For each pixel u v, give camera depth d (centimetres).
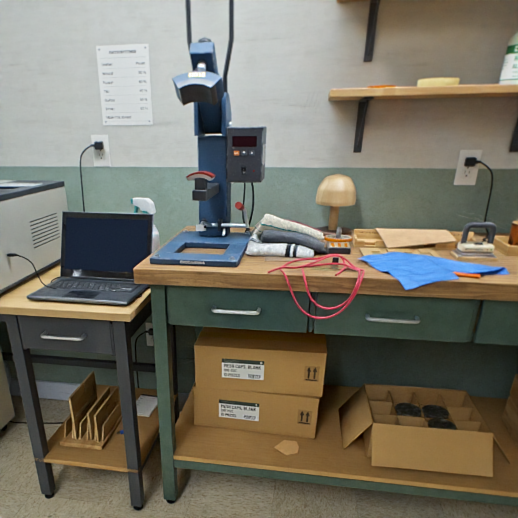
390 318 134.0
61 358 221.2
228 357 172.1
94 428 183.8
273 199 190.0
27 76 187.7
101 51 178.8
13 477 196.5
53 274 179.2
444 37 158.1
